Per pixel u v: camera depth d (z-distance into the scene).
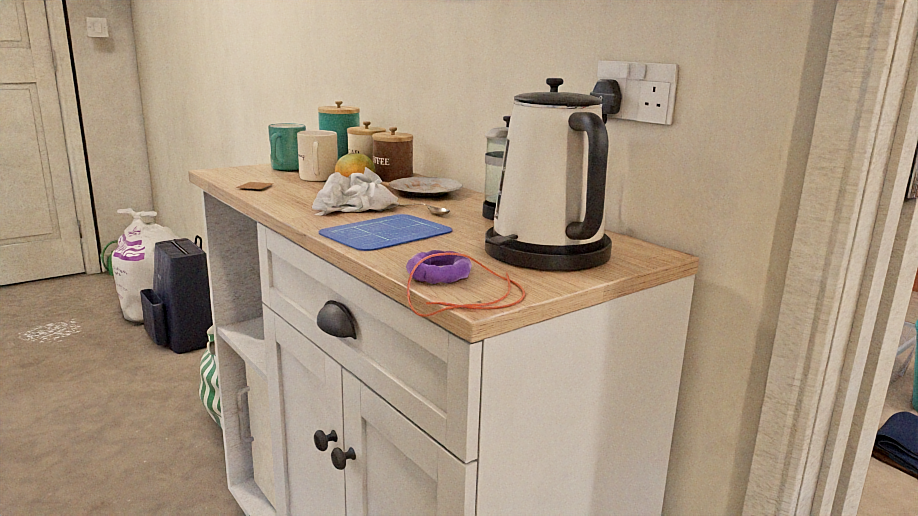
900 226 0.924
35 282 3.295
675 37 0.962
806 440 0.893
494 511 0.834
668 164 1.006
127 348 2.637
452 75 1.384
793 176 0.860
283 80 2.044
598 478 0.960
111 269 3.402
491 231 0.991
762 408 0.928
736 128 0.911
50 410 2.193
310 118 1.940
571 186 0.872
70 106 3.185
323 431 1.056
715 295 0.979
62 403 2.236
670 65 0.965
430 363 0.821
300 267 1.072
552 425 0.861
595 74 1.088
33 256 3.269
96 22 3.162
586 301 0.831
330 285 0.994
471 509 0.808
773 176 0.881
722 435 1.009
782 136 0.863
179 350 2.593
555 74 1.157
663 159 1.011
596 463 0.946
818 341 0.851
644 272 0.894
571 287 0.830
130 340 2.706
